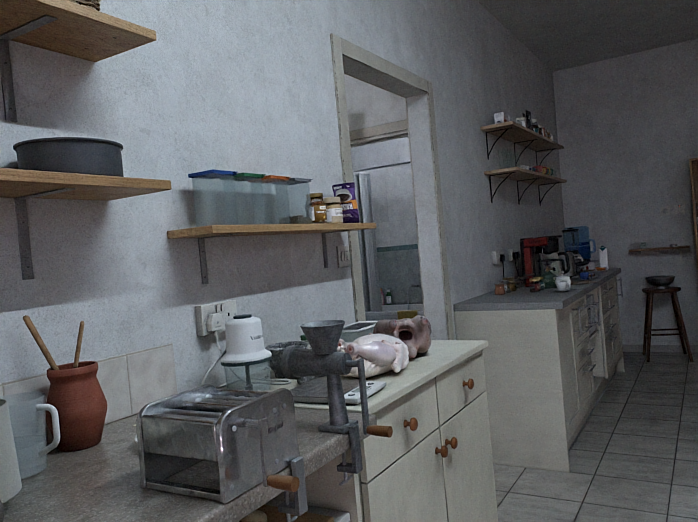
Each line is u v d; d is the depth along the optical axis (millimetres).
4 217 1268
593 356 4439
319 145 2324
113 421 1448
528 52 5345
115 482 1039
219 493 915
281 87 2137
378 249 7332
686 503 2704
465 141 3773
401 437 1535
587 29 4974
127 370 1491
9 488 930
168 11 1701
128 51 1572
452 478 1801
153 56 1643
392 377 1659
